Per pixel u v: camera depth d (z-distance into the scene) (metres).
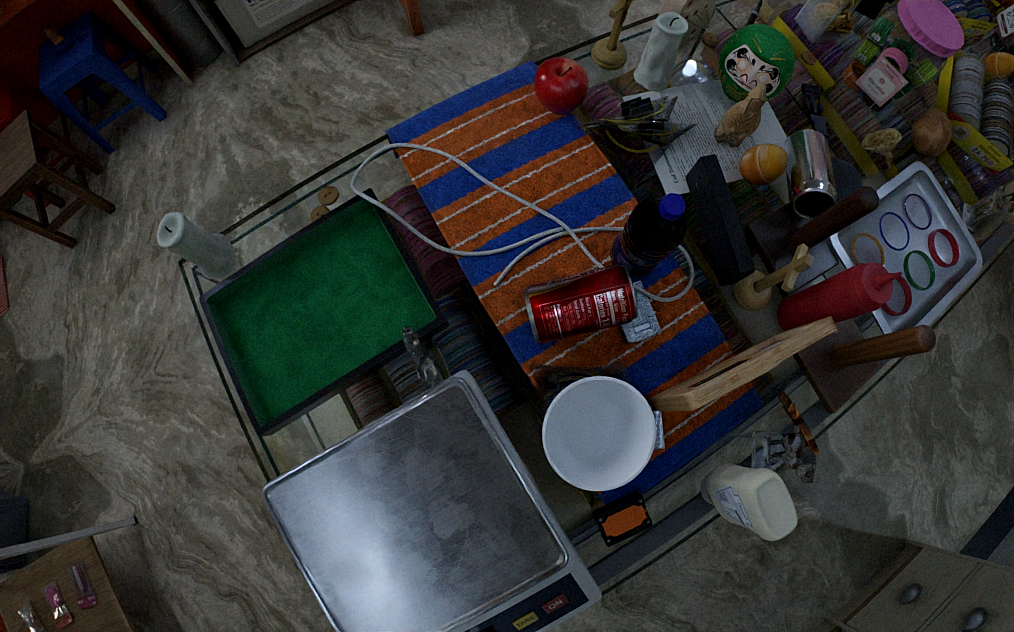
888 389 1.528
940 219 0.624
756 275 0.577
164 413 1.486
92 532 1.183
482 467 0.458
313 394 0.535
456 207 0.610
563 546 0.438
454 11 1.815
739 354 0.565
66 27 1.311
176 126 1.709
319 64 1.760
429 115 0.635
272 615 1.362
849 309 0.453
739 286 0.581
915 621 1.068
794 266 0.481
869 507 1.444
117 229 1.620
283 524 0.442
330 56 1.768
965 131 0.627
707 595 1.393
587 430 0.530
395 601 0.430
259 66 1.763
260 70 1.759
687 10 0.574
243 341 0.572
